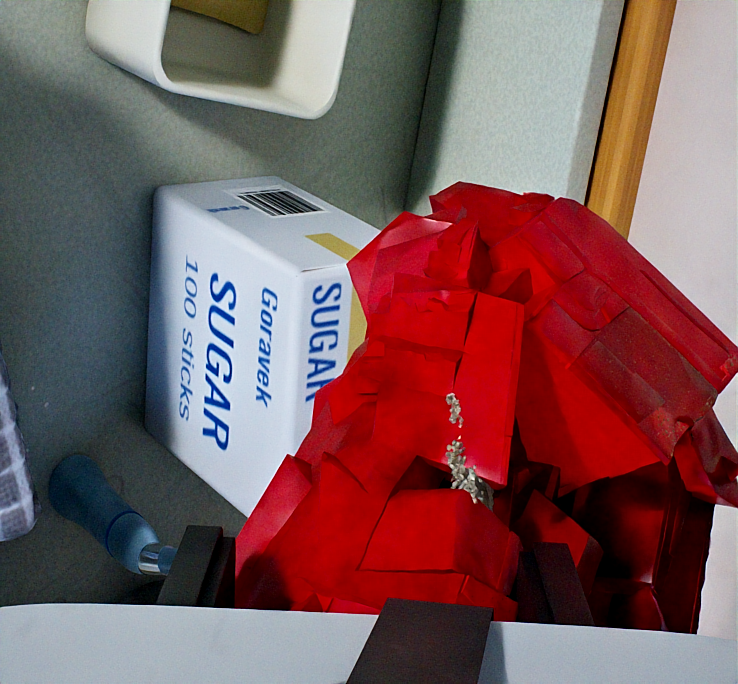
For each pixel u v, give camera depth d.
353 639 0.160
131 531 0.566
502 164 0.621
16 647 0.156
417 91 0.658
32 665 0.152
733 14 0.568
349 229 0.569
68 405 0.601
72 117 0.571
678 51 0.588
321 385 0.539
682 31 0.587
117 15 0.542
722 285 0.570
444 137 0.649
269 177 0.621
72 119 0.571
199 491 0.647
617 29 0.589
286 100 0.570
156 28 0.521
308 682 0.149
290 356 0.530
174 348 0.594
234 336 0.558
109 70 0.575
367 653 0.149
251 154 0.619
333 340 0.537
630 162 0.597
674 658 0.160
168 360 0.599
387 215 0.666
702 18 0.580
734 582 0.563
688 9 0.585
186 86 0.532
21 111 0.559
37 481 0.602
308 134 0.632
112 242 0.594
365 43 0.637
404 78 0.653
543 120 0.604
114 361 0.608
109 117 0.580
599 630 0.166
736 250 0.566
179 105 0.595
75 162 0.577
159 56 0.523
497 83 0.625
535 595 0.220
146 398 0.616
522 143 0.613
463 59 0.641
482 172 0.631
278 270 0.530
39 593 0.615
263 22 0.596
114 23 0.543
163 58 0.579
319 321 0.531
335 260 0.535
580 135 0.592
